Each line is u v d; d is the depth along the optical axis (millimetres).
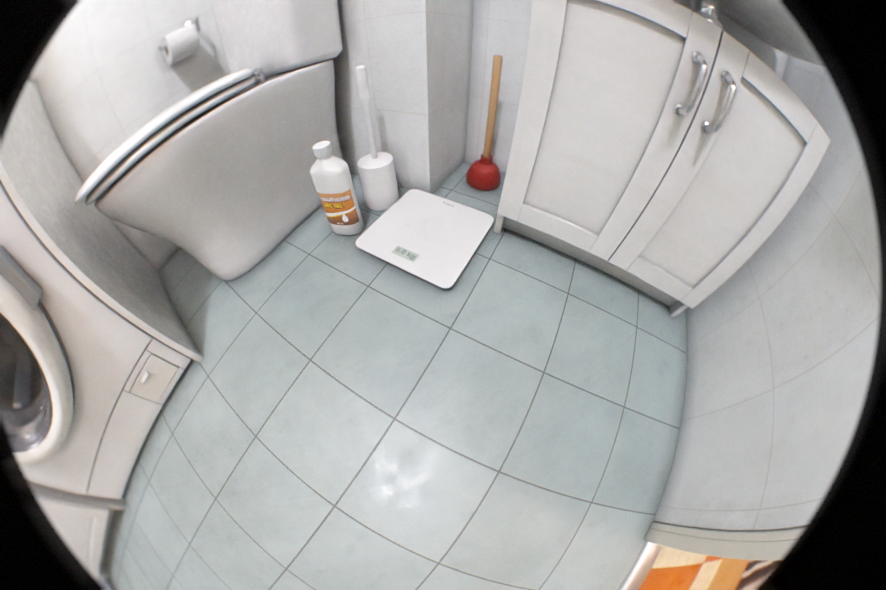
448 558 241
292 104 405
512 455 346
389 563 234
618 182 352
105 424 168
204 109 244
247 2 212
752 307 226
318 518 276
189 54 308
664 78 176
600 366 423
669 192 292
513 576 207
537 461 335
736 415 178
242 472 305
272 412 383
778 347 132
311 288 543
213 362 430
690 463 227
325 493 306
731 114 130
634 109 245
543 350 452
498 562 230
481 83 584
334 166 468
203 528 203
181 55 282
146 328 280
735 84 84
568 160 381
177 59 283
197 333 468
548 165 411
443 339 473
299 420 380
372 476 330
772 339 152
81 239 156
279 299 526
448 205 656
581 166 375
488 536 263
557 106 317
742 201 195
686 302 400
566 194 434
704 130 180
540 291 528
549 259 579
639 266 433
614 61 207
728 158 178
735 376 222
